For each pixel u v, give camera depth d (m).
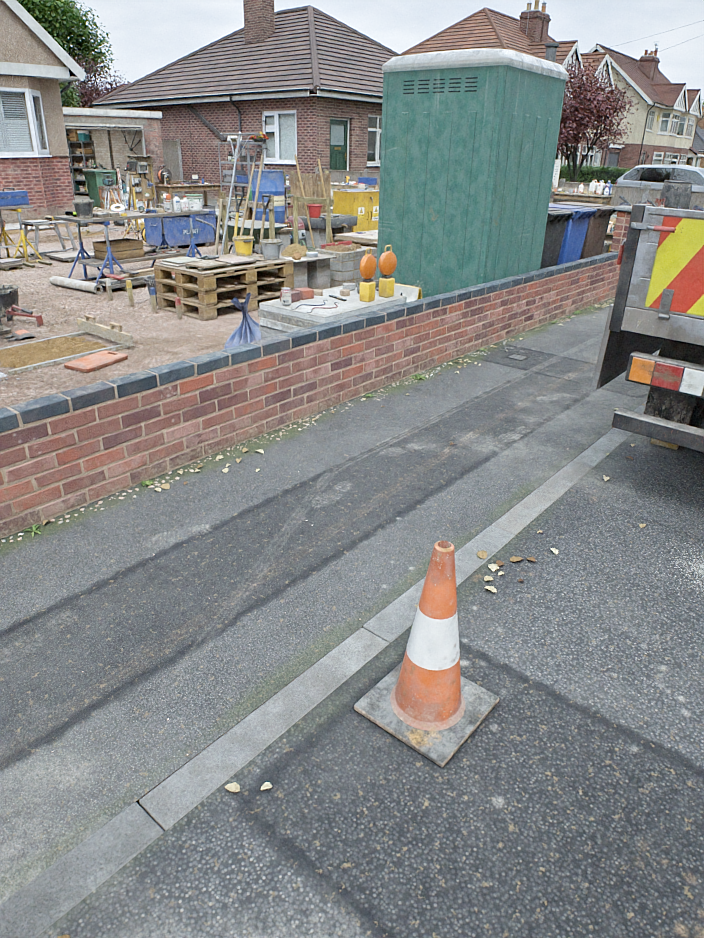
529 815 1.596
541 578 2.507
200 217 10.490
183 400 3.190
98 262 7.472
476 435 3.763
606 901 1.403
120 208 7.515
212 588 2.411
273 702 1.913
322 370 3.940
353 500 3.038
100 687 1.951
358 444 3.614
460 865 1.478
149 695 1.928
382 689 1.943
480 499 3.070
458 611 2.319
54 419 2.696
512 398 4.346
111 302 6.784
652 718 1.882
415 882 1.440
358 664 2.065
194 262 6.171
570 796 1.646
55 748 1.743
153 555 2.595
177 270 6.127
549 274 6.034
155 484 3.137
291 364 3.715
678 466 3.444
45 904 1.366
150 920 1.349
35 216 13.872
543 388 4.547
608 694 1.967
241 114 19.222
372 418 3.968
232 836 1.531
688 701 1.942
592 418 4.048
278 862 1.476
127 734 1.795
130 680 1.981
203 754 1.740
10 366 4.758
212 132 20.282
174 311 6.377
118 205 7.551
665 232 2.491
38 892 1.389
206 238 10.706
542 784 1.678
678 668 2.070
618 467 3.417
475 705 1.892
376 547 2.684
